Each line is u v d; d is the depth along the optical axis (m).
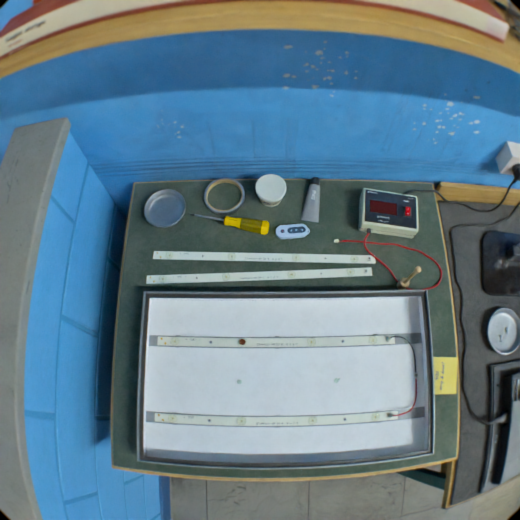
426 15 0.268
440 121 0.714
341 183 0.898
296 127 0.762
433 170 0.881
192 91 0.665
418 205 0.877
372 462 0.640
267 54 0.585
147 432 0.710
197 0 0.269
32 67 0.547
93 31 0.270
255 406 0.727
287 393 0.735
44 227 0.663
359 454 0.688
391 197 0.834
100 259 0.937
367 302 0.793
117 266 1.059
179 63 0.599
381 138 0.783
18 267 0.584
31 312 0.611
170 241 0.856
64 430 0.679
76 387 0.765
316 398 0.730
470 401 0.774
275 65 0.609
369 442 0.695
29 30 0.254
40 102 0.643
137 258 0.844
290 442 0.701
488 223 0.925
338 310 0.789
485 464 0.702
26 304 0.577
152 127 0.754
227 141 0.805
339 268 0.828
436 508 1.331
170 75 0.624
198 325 0.784
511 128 0.692
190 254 0.843
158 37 0.540
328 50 0.572
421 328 0.768
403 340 0.764
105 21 0.274
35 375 0.603
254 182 0.902
